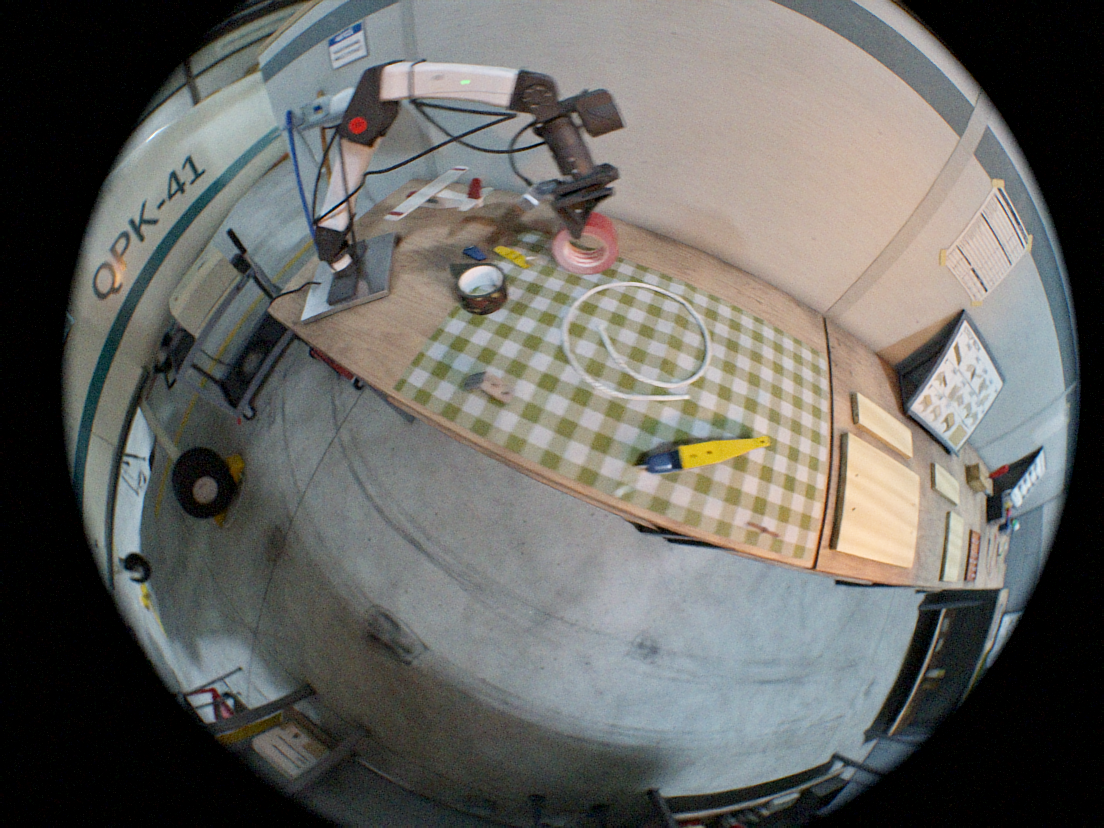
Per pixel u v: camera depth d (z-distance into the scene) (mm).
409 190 721
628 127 461
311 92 440
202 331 697
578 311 526
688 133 424
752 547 361
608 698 794
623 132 475
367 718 567
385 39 310
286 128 530
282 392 1287
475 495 1180
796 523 375
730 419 453
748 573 1066
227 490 908
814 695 653
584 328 510
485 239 609
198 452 739
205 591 578
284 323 485
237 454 1063
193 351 666
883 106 152
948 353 349
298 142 665
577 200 400
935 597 739
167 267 518
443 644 866
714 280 601
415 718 639
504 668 845
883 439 438
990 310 207
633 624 969
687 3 182
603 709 763
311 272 555
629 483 399
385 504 1116
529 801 399
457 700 734
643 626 965
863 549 329
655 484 401
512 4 248
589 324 515
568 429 430
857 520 356
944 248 249
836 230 420
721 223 563
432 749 546
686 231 624
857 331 569
